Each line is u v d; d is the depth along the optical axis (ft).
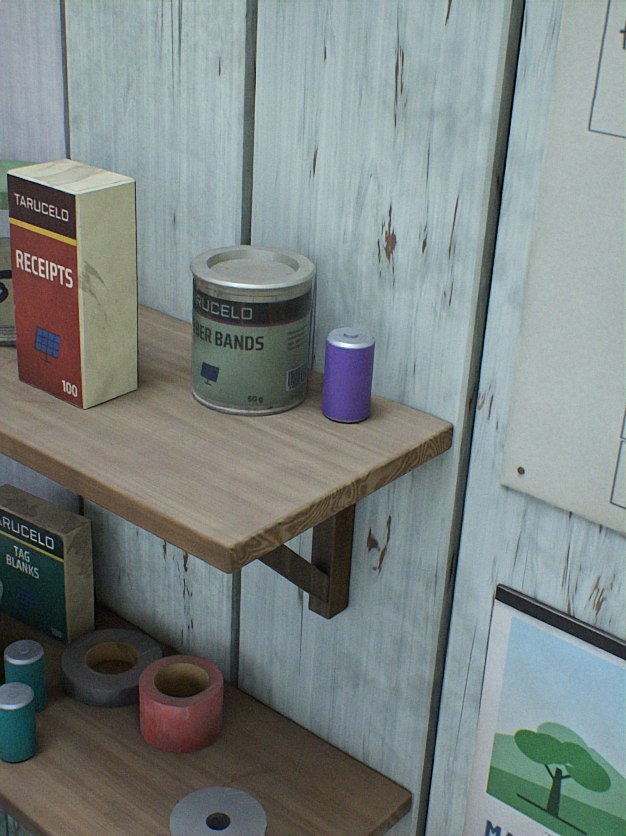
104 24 3.080
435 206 2.589
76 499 3.828
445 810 3.147
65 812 3.075
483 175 2.488
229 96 2.878
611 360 2.414
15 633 3.737
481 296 2.614
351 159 2.697
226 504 2.352
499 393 2.630
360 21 2.569
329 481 2.454
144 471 2.455
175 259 3.177
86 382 2.671
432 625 2.974
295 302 2.633
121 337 2.710
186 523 2.284
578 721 2.745
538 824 2.924
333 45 2.634
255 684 3.510
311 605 3.110
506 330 2.568
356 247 2.765
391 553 2.990
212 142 2.960
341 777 3.236
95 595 3.917
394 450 2.591
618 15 2.189
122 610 3.842
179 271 3.181
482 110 2.443
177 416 2.690
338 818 3.101
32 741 3.230
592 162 2.310
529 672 2.795
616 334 2.389
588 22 2.230
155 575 3.668
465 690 2.969
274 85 2.777
